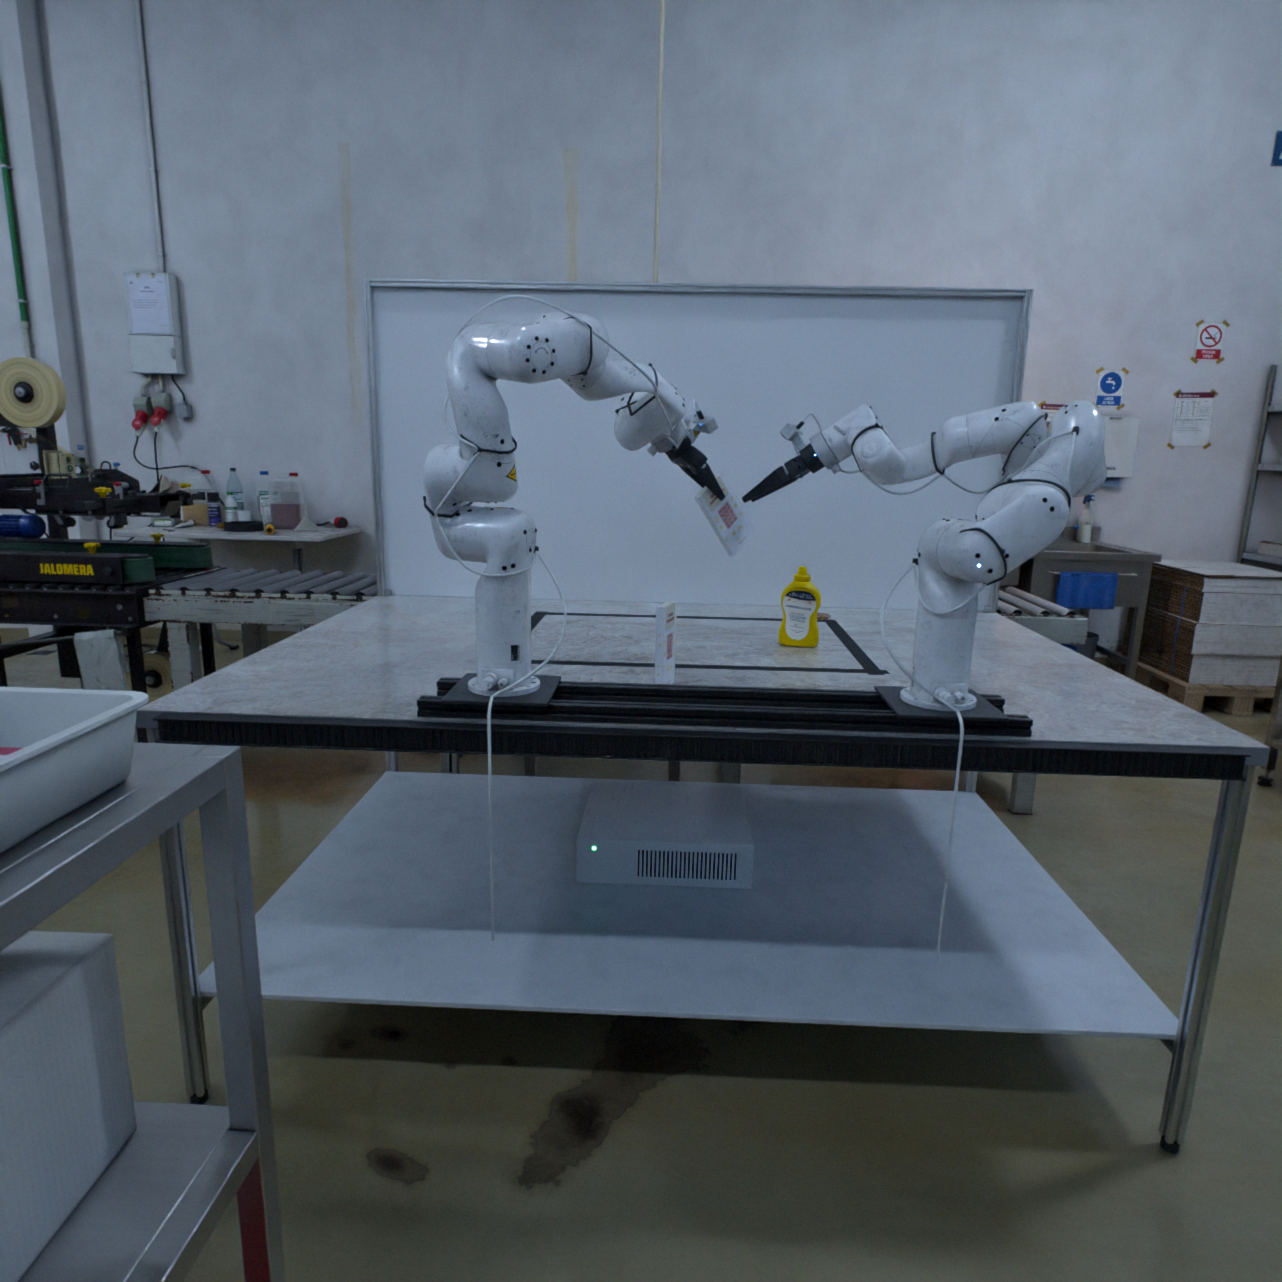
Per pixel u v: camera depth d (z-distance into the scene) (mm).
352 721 1409
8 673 4576
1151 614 4690
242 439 5065
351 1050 1771
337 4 4542
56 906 563
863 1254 1342
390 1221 1381
